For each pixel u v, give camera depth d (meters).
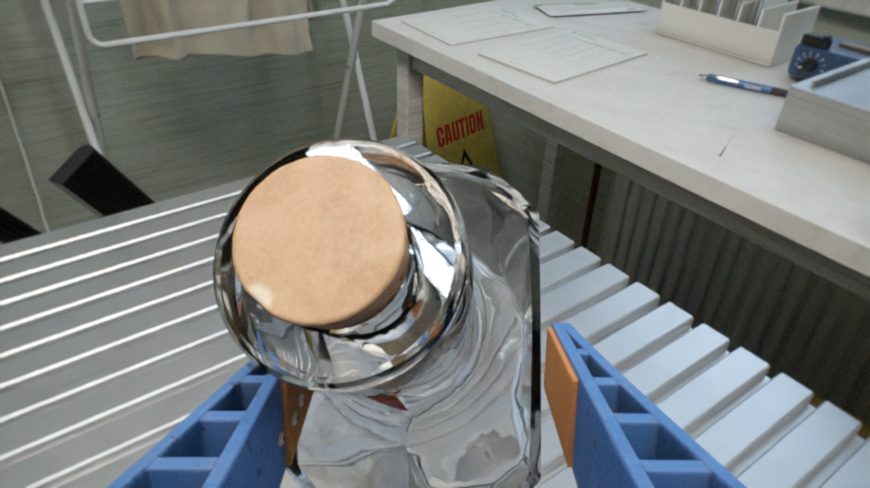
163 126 1.697
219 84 1.732
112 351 0.522
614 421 0.098
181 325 0.550
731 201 0.647
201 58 1.672
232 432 0.099
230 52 1.208
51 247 0.632
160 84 1.642
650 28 1.097
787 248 0.655
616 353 0.527
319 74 1.895
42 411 0.471
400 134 1.187
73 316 0.546
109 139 1.632
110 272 0.604
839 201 0.621
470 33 1.036
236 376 0.113
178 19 1.135
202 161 1.806
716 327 1.353
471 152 1.705
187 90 1.690
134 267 0.605
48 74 1.487
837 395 1.175
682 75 0.906
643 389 0.495
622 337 0.543
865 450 0.455
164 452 0.090
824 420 0.476
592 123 0.763
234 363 0.511
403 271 0.080
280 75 1.824
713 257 1.296
